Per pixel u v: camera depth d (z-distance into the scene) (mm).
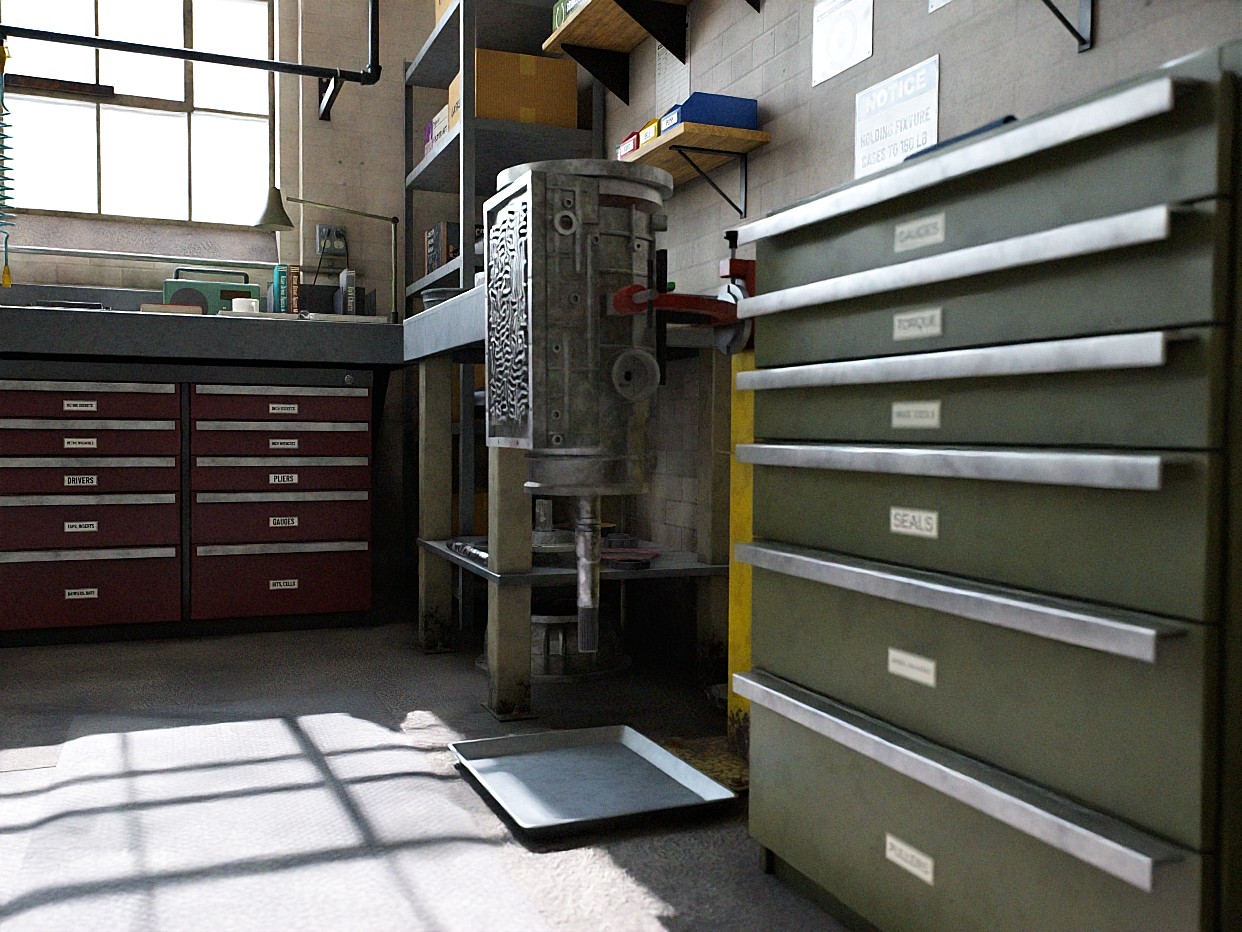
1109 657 924
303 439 3234
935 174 1078
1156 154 879
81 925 1323
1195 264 846
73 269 3853
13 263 3785
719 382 2469
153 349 3058
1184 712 857
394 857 1530
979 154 1019
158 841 1586
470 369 3262
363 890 1421
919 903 1162
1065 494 968
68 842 1583
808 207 1293
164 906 1374
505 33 3532
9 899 1412
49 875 1468
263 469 3195
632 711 2361
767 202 2478
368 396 3301
